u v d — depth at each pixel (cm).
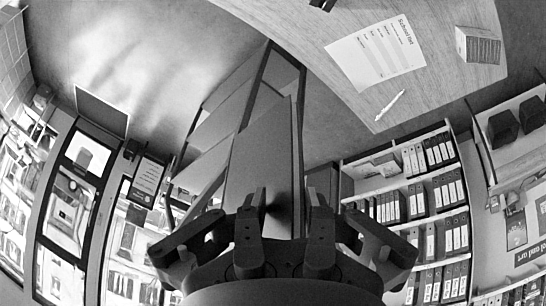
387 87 44.8
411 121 168.8
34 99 127.7
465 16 17.3
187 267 9.0
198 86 177.0
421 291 132.2
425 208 147.1
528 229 51.9
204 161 116.5
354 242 12.4
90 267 185.8
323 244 8.9
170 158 292.2
